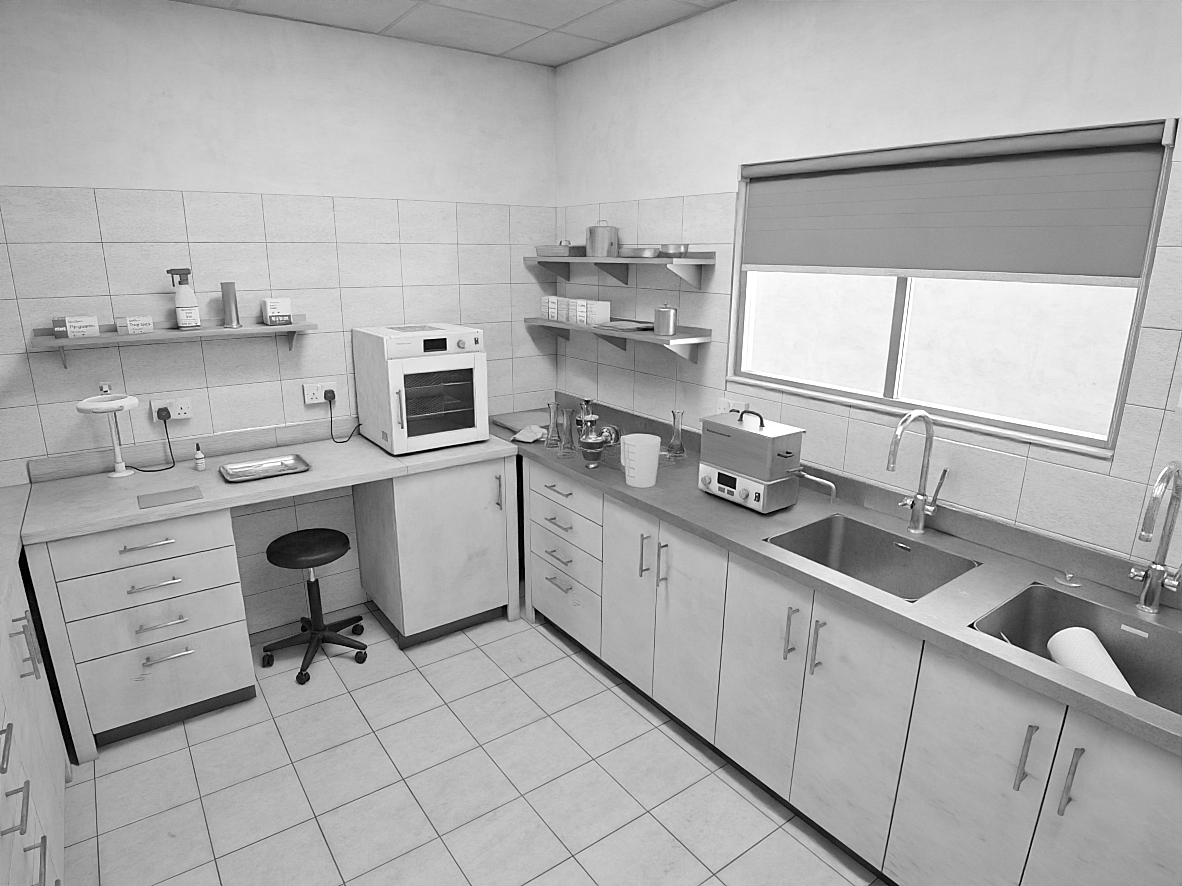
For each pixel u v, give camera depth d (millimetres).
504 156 3423
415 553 2953
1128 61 1600
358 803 2211
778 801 2234
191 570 2426
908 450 2244
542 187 3589
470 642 3165
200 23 2551
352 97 2939
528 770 2373
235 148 2721
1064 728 1407
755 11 2452
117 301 2600
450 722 2615
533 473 3088
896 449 1969
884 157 2138
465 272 3441
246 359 2927
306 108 2842
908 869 1775
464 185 3334
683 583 2356
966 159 1980
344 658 3022
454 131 3242
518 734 2555
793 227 2504
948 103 1965
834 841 2061
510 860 2007
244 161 2751
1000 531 2020
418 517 2923
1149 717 1274
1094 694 1348
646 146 3029
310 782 2296
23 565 2599
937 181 2058
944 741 1640
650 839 2088
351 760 2404
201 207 2699
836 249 2373
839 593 1809
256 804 2193
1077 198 1763
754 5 2451
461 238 3387
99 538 2230
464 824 2138
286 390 3055
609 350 3477
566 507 2914
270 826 2108
